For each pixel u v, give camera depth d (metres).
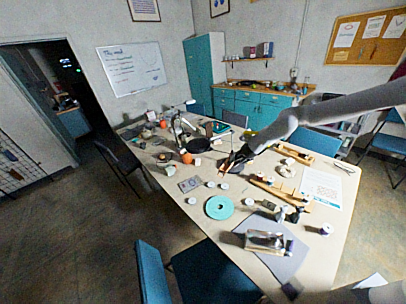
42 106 2.170
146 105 3.115
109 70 2.376
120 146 3.073
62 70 4.742
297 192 0.736
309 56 1.877
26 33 1.593
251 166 0.982
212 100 3.265
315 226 0.597
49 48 4.298
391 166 1.676
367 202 1.343
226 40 2.694
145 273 0.476
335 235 0.552
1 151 1.828
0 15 1.410
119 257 1.230
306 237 0.567
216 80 3.005
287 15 1.814
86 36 1.994
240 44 2.534
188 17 2.901
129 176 2.189
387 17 1.221
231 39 2.609
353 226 1.184
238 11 2.248
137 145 1.436
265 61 2.370
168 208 1.636
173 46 2.964
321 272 0.462
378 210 1.258
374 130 1.715
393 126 1.558
